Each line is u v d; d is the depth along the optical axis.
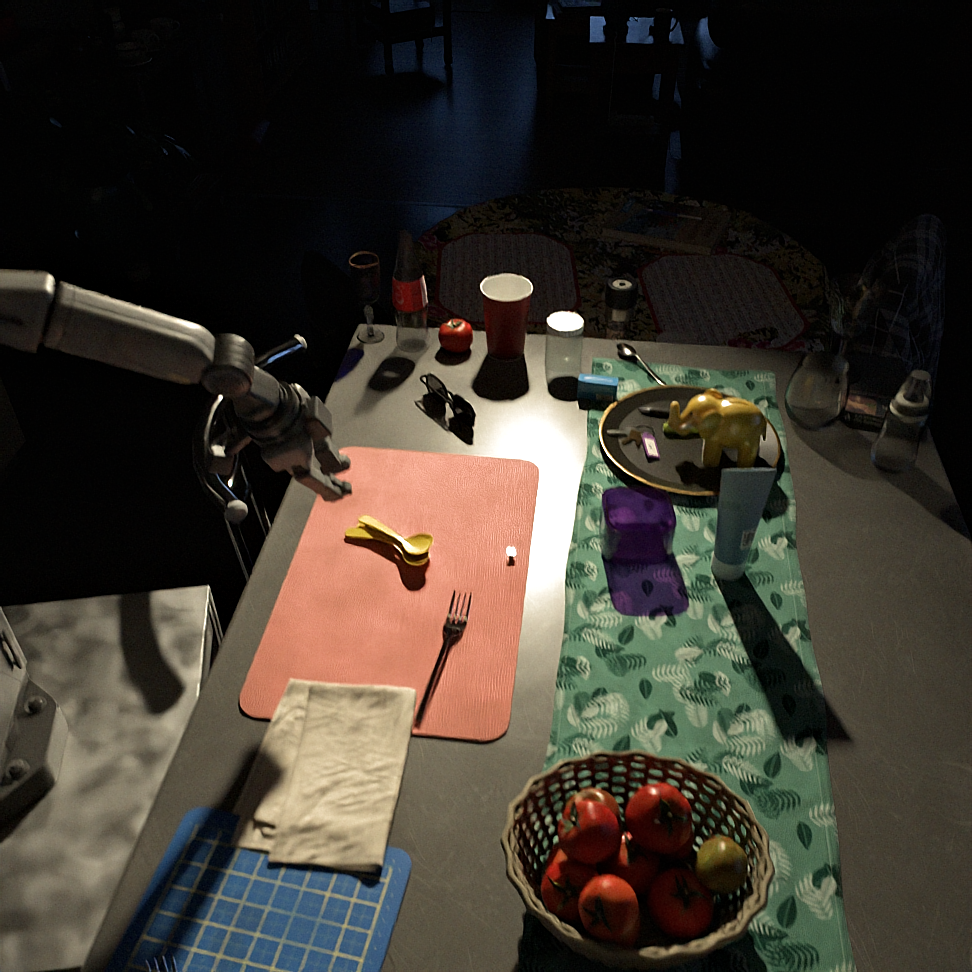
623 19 4.272
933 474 1.391
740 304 2.068
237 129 4.597
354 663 1.124
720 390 1.553
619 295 1.724
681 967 0.862
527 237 2.315
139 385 3.139
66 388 3.160
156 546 2.588
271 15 5.094
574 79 5.068
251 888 0.915
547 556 1.263
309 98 5.310
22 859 1.102
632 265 2.206
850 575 1.236
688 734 1.050
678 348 1.651
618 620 1.177
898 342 1.876
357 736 1.039
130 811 1.148
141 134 2.909
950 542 1.283
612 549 1.272
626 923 0.794
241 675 1.114
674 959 0.794
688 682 1.105
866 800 0.990
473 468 1.399
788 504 1.340
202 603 1.405
